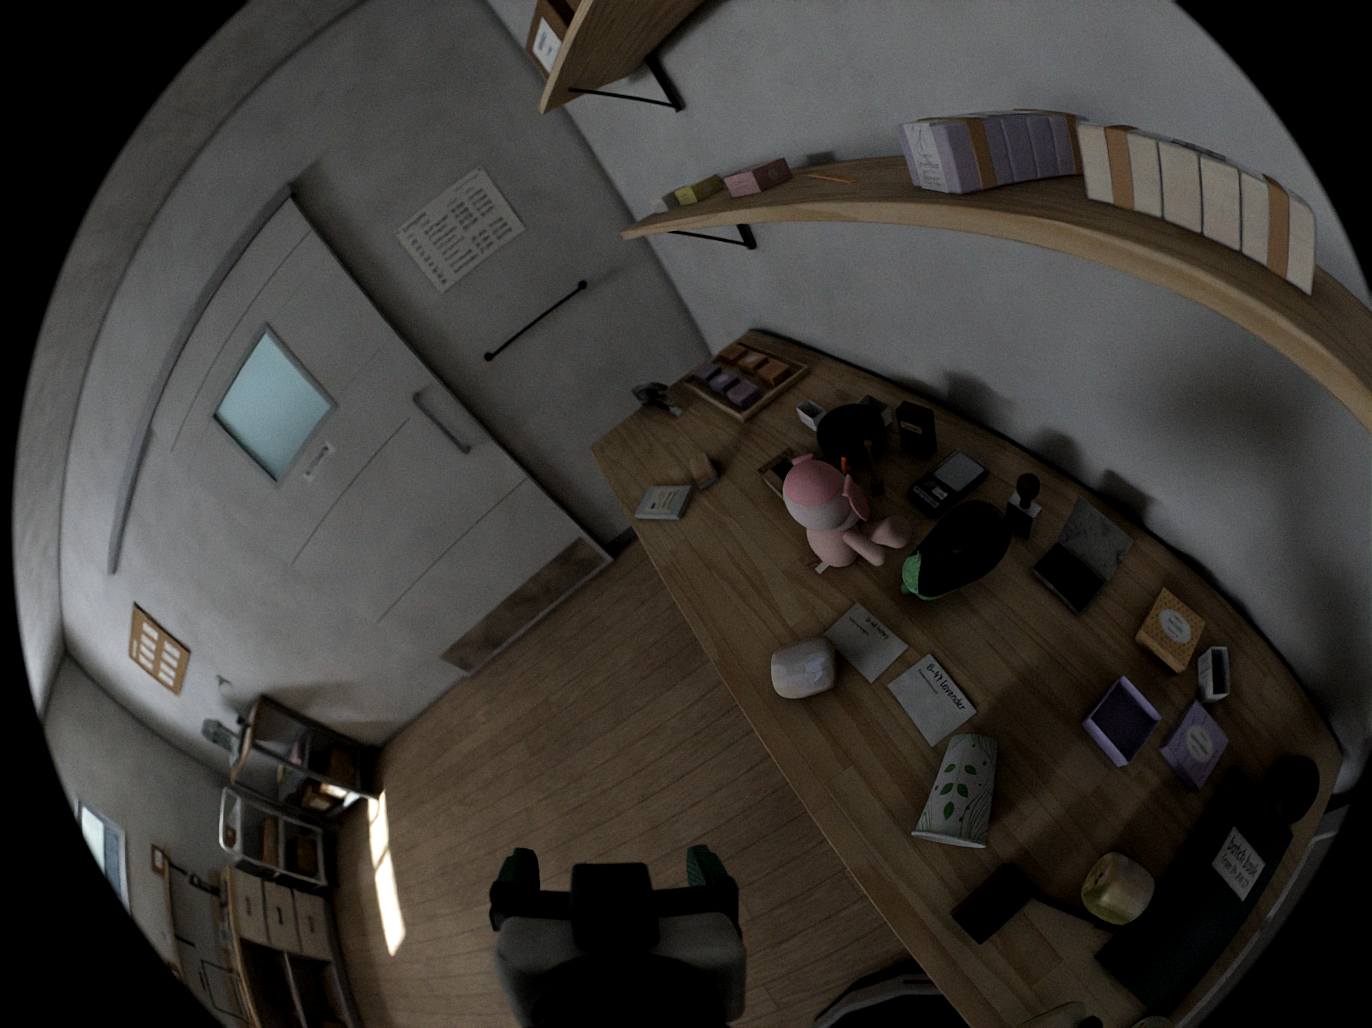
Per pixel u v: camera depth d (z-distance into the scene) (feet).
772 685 1.740
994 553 1.324
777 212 1.176
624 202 3.970
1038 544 1.521
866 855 1.152
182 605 3.014
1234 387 0.565
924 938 0.853
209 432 2.561
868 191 0.912
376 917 3.839
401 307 3.486
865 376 2.688
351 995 2.427
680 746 4.329
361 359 3.432
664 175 2.867
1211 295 0.261
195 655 3.380
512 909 0.377
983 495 1.792
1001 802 1.045
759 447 2.709
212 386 2.369
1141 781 0.774
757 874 3.136
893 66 0.847
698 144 2.189
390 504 4.449
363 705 5.828
